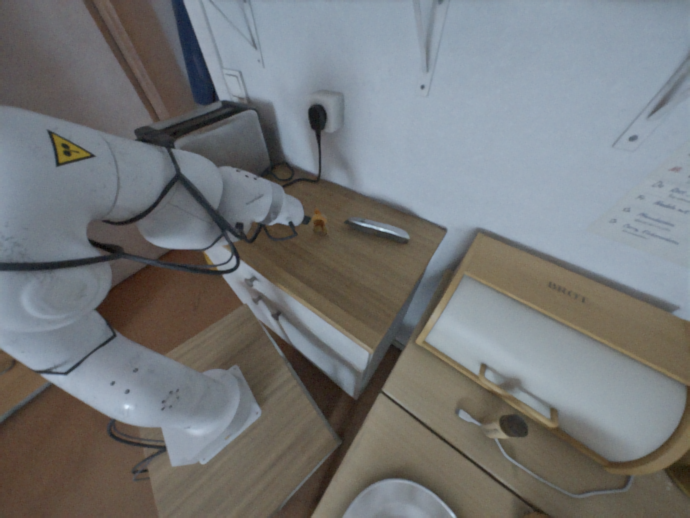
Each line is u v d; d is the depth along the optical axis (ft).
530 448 1.217
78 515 2.685
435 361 1.514
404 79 1.353
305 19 1.468
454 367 1.473
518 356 1.206
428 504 1.056
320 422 1.535
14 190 0.455
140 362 0.949
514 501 1.092
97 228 4.149
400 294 1.439
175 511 1.275
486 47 1.064
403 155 1.664
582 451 1.180
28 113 0.488
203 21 1.923
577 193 1.202
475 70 1.139
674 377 1.007
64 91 3.169
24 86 2.888
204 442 1.285
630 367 1.059
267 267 1.597
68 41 3.006
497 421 1.138
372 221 1.732
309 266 1.596
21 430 3.231
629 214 1.126
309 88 1.777
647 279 1.248
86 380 0.895
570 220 1.297
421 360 1.520
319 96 1.604
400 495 1.079
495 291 1.333
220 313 4.385
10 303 0.484
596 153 1.066
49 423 3.286
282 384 1.687
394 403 1.374
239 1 1.658
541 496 1.099
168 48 4.255
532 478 1.142
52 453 3.064
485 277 1.361
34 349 0.838
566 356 1.131
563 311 1.211
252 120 1.929
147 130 1.674
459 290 1.368
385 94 1.471
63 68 3.073
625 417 1.019
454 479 1.149
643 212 1.090
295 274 1.554
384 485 1.098
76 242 0.579
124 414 0.861
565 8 0.866
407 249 1.678
